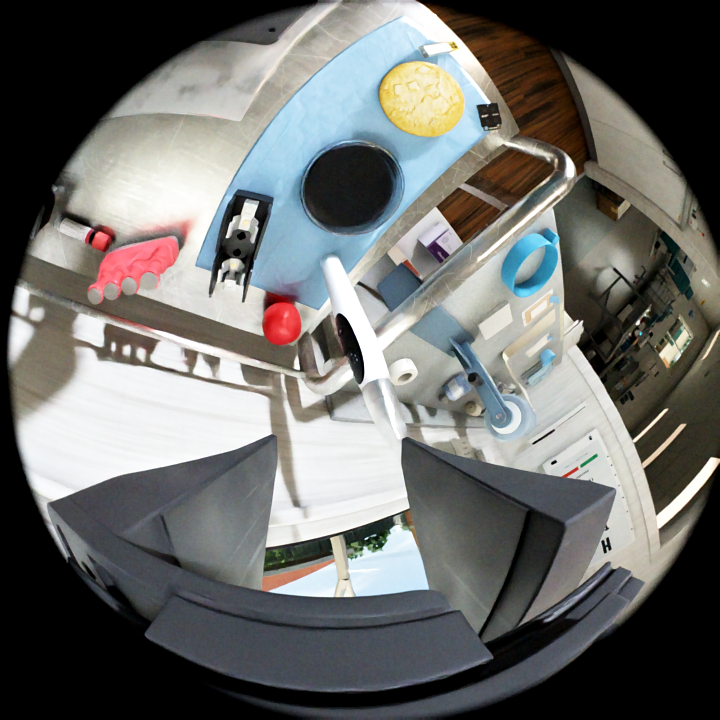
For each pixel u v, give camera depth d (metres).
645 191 0.455
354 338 0.173
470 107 0.132
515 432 0.369
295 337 0.269
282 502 0.252
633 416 3.296
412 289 0.335
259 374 0.354
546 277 0.327
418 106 0.126
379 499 0.337
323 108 0.121
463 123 0.150
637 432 2.862
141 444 0.163
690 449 0.695
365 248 0.258
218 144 0.115
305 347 0.344
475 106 0.131
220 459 0.051
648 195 0.451
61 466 0.064
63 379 0.101
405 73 0.095
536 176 0.943
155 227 0.143
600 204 1.088
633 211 1.188
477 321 0.410
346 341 0.176
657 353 2.970
